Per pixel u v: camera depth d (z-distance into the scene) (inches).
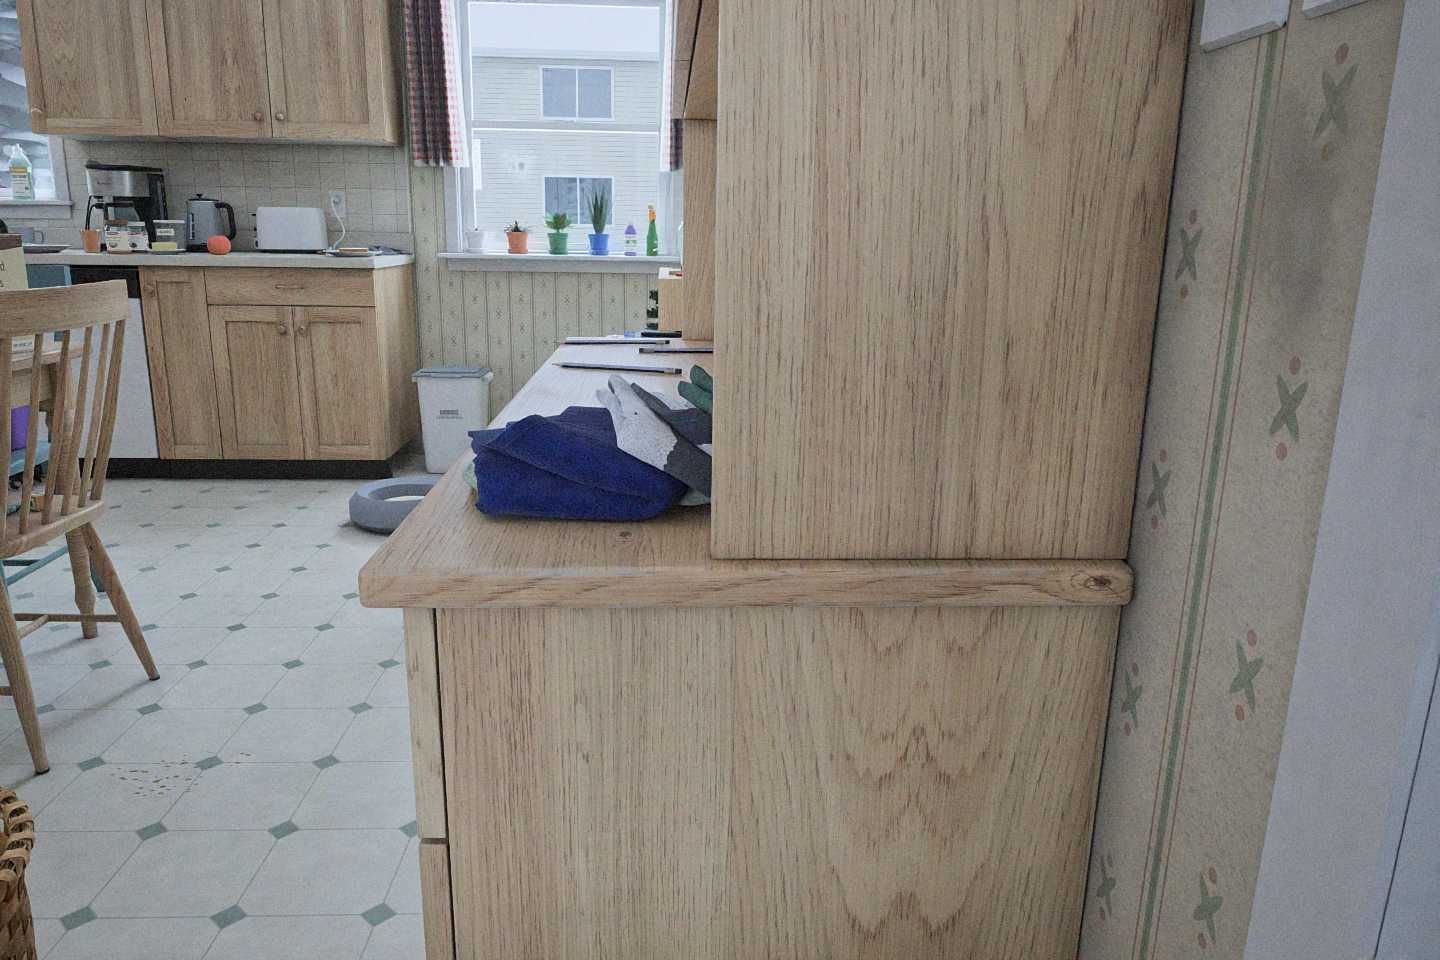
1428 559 13.67
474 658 22.86
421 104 165.02
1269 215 17.80
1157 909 21.79
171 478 160.04
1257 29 17.99
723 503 22.31
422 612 22.60
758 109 20.32
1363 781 14.90
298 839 67.34
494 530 24.52
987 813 24.68
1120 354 22.03
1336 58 16.03
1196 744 20.26
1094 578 22.66
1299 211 16.94
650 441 24.89
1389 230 14.30
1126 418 22.40
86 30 150.76
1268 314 17.89
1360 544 14.94
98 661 93.57
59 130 153.67
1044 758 24.39
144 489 153.23
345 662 94.65
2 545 72.16
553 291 176.56
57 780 73.59
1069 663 23.80
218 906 60.51
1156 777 21.90
